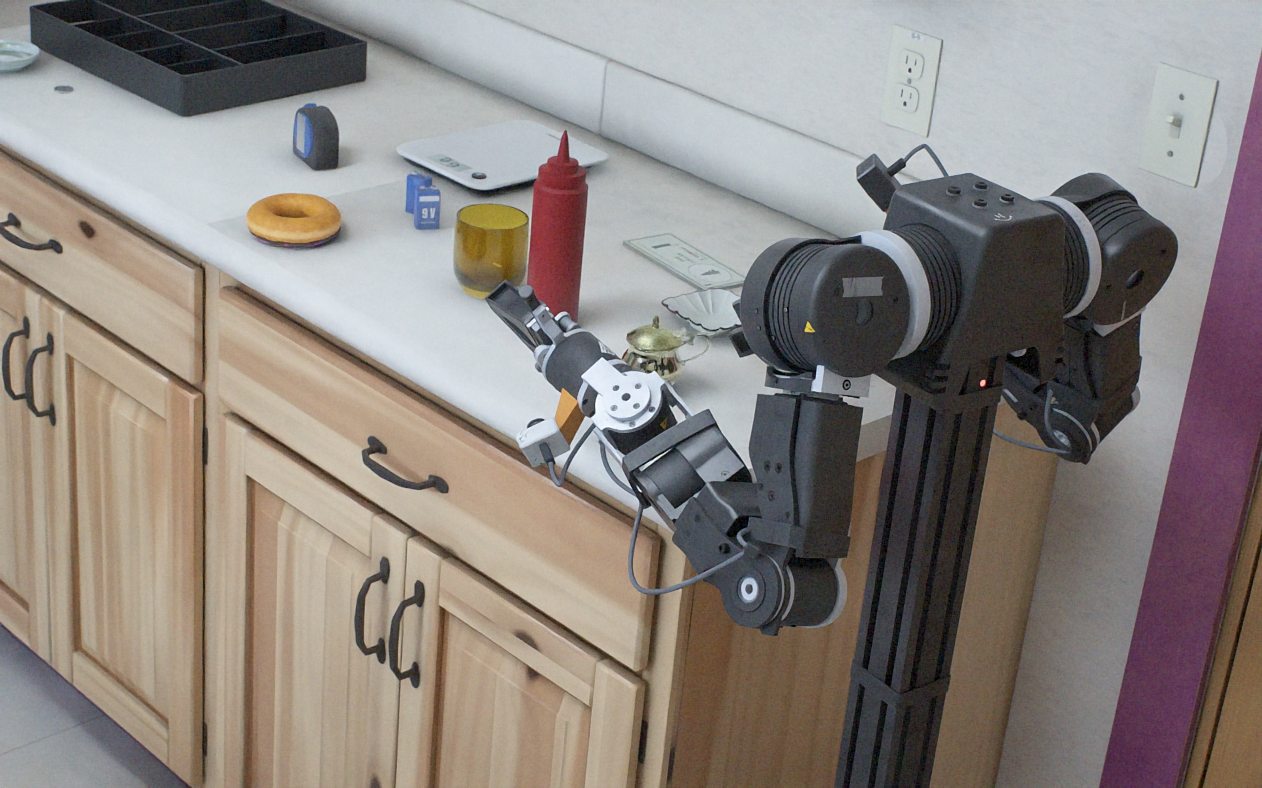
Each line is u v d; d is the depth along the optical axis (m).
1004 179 2.340
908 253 1.646
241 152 2.605
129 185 2.477
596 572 2.023
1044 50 2.261
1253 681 2.264
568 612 2.070
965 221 1.665
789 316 1.609
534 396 2.057
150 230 2.516
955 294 1.664
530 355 2.142
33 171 2.673
